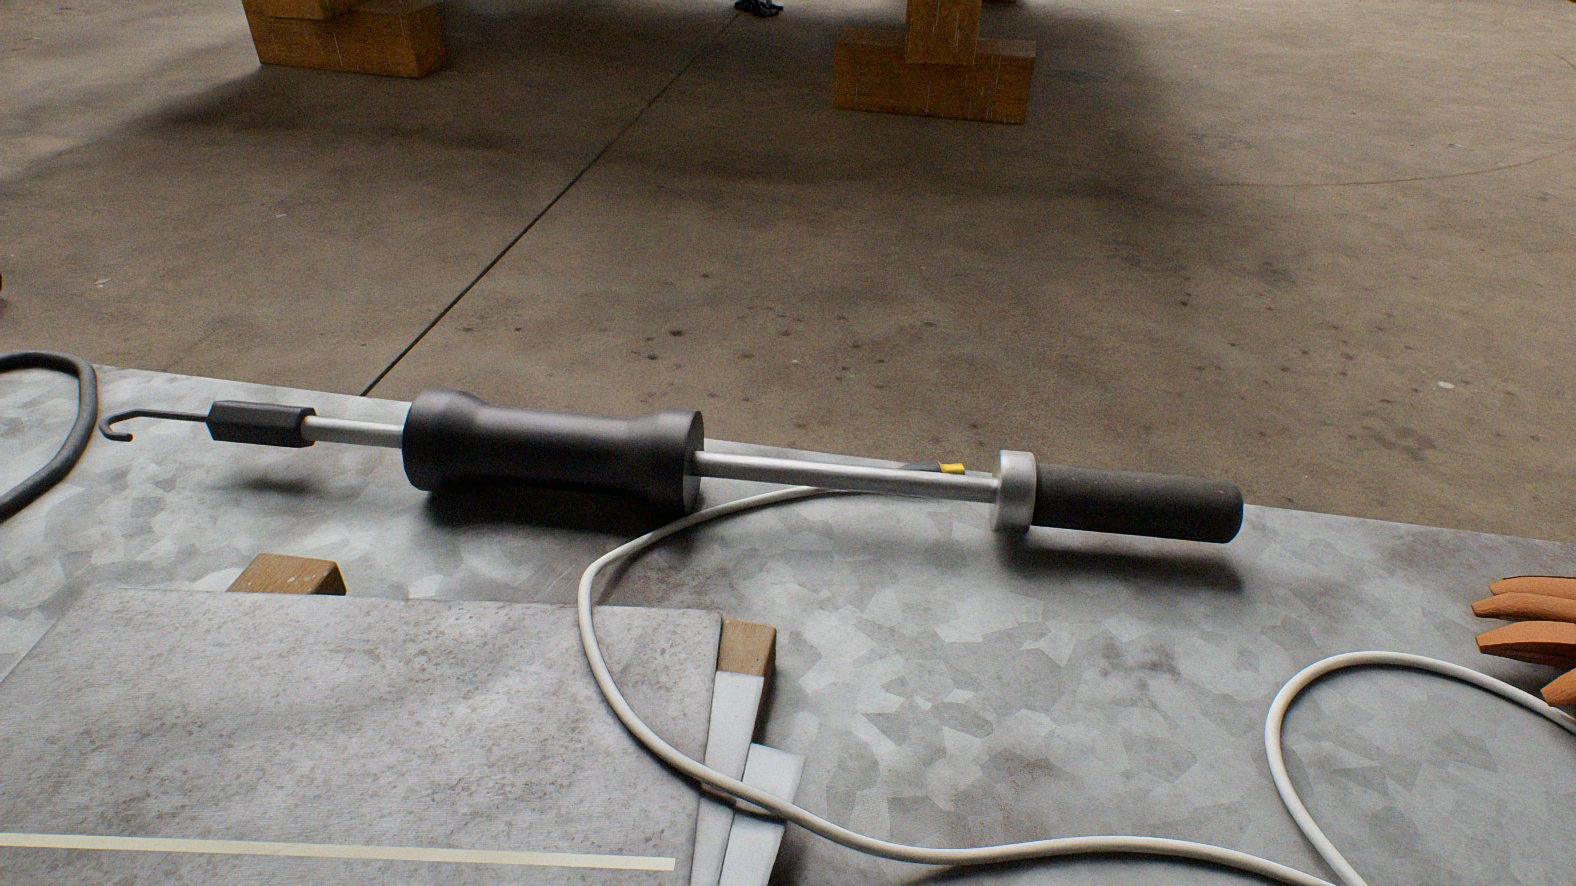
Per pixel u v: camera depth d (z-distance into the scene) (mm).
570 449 430
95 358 969
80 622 358
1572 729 358
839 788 333
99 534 431
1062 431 903
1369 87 1881
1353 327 1082
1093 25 2271
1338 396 963
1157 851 314
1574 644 363
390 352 992
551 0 2361
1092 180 1441
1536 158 1559
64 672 339
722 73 1870
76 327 1018
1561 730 361
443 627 360
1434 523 805
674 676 343
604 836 292
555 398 929
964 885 306
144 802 299
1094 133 1621
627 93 1749
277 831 292
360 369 964
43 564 414
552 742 320
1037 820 325
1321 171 1492
